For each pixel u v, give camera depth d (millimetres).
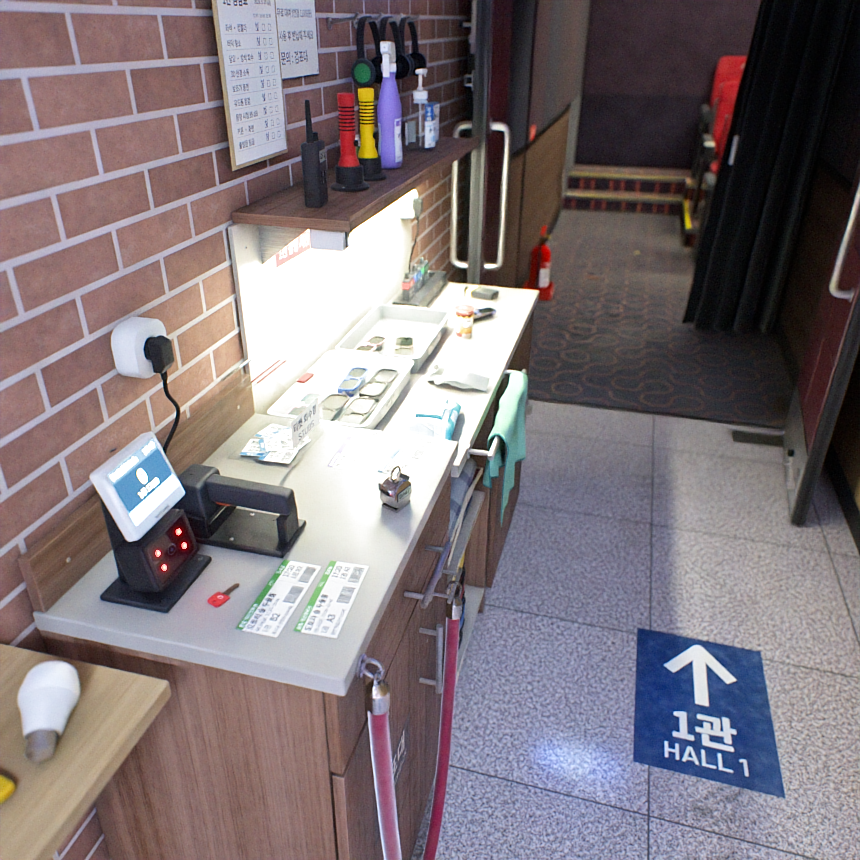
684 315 4577
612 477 3122
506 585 2518
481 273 2720
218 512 1165
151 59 1112
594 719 2041
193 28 1202
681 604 2445
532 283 5116
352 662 945
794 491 2835
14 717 845
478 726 2017
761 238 4217
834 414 2586
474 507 2100
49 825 734
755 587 2523
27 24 892
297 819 1089
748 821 1792
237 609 1025
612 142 7963
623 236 6647
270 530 1164
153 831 1210
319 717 968
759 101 3905
